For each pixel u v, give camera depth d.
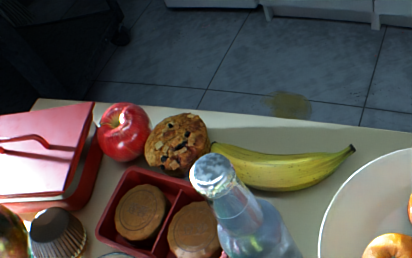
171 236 0.411
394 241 0.394
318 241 0.446
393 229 0.449
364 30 1.650
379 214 0.453
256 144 0.507
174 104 1.468
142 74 1.554
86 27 1.451
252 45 1.615
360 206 0.445
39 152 0.427
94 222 0.451
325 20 1.683
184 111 0.535
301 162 0.451
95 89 1.525
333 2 1.539
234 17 1.709
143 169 0.450
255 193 0.474
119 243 0.435
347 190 0.442
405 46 1.603
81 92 1.295
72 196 0.433
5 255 0.363
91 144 0.469
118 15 1.494
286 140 0.510
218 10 1.740
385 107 1.452
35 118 0.455
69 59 1.355
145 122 0.470
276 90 1.493
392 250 0.391
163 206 0.430
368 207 0.449
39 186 0.403
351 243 0.428
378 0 1.501
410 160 0.464
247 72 1.540
